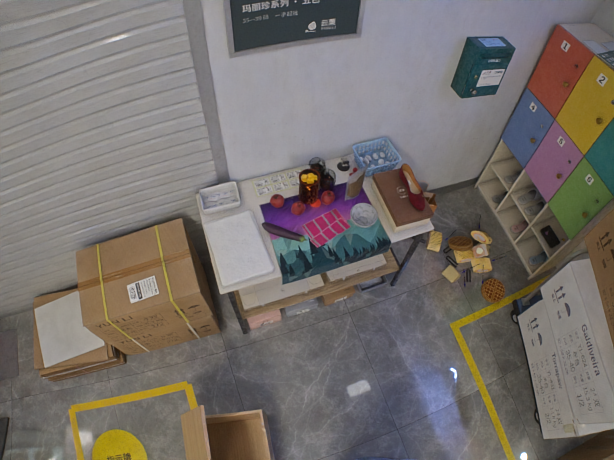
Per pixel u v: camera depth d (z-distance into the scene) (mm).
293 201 1949
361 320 2406
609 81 1475
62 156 1436
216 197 1936
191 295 1764
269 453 1646
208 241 1818
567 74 1707
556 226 2428
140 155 1619
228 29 1258
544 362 1869
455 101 2036
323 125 1882
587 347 1509
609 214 1534
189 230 2222
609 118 1538
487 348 2309
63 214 1712
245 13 1231
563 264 1839
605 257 1553
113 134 1461
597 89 1553
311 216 1907
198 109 1532
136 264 1815
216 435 1991
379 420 2081
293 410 2106
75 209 1721
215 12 1193
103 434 1933
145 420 2013
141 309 1699
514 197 2542
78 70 1154
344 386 2188
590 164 1750
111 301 1708
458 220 2818
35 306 2118
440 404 2126
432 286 2536
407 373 2232
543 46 1817
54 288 2200
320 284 2231
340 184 2013
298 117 1780
